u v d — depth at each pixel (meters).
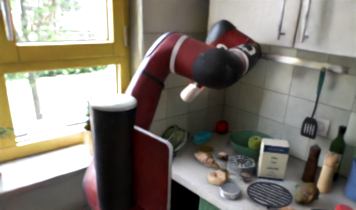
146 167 0.562
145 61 0.813
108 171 0.570
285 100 1.563
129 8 1.346
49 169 1.155
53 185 1.264
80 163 1.215
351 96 1.332
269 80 1.603
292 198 1.209
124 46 1.356
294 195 1.263
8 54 1.059
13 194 1.034
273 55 1.550
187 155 1.541
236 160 1.486
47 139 1.278
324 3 1.030
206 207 1.303
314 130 1.433
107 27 1.313
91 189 0.767
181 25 1.456
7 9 0.973
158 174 0.543
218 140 1.738
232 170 1.391
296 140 1.570
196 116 1.726
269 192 1.273
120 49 1.347
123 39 1.342
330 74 1.374
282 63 1.528
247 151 1.476
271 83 1.598
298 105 1.518
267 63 1.592
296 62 1.471
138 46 1.362
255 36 1.246
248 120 1.759
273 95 1.606
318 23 1.059
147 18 1.317
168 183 0.541
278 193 1.270
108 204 0.599
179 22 1.442
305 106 1.493
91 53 1.262
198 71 0.785
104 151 0.556
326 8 1.029
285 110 1.576
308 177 1.345
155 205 0.574
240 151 1.504
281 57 1.521
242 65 0.833
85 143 1.260
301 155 1.569
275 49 1.538
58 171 1.149
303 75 1.465
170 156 0.522
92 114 0.543
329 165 1.246
